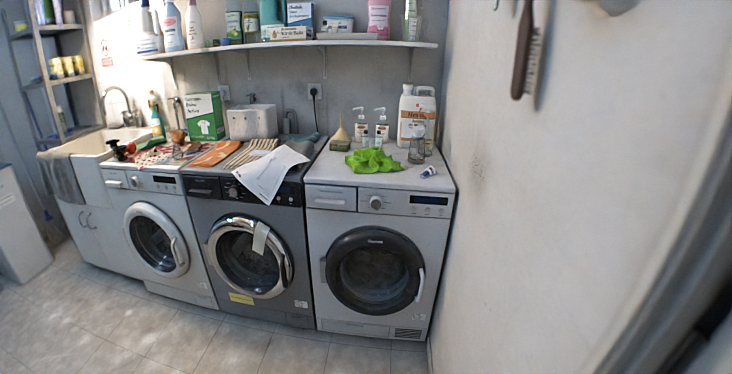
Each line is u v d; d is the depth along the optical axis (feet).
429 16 4.214
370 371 3.965
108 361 3.532
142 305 4.676
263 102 5.138
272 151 3.893
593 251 0.957
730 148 0.426
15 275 4.330
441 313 3.649
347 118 5.081
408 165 3.806
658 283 0.626
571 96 1.147
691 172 0.541
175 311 4.678
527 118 1.613
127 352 3.754
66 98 5.625
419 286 3.554
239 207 3.719
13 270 4.272
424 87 4.180
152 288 4.883
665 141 0.633
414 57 4.512
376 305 4.011
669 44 0.593
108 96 5.455
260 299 4.434
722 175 0.454
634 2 0.711
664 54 0.616
